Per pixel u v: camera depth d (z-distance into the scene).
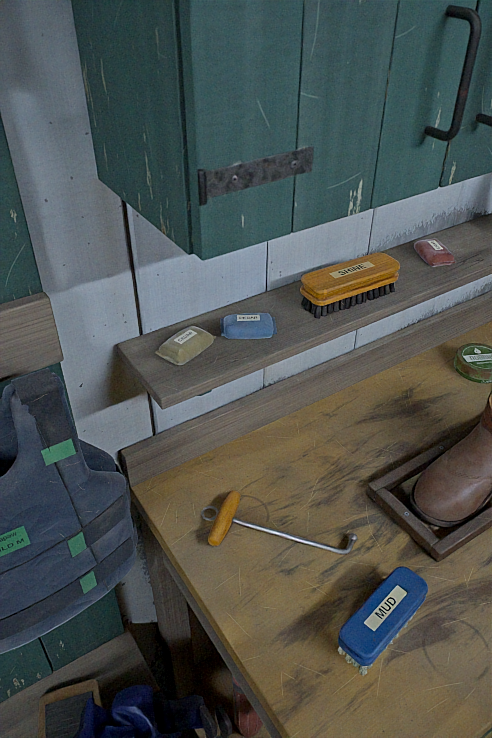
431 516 0.885
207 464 0.984
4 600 0.737
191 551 0.858
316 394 1.087
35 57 0.576
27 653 1.033
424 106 0.567
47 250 0.686
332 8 0.460
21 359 0.699
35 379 0.645
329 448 1.012
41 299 0.674
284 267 0.906
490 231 1.057
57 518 0.705
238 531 0.884
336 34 0.474
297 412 1.080
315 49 0.471
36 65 0.580
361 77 0.509
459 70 0.567
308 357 1.055
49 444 0.666
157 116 0.492
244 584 0.818
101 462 0.798
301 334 0.820
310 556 0.852
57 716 1.024
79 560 0.782
